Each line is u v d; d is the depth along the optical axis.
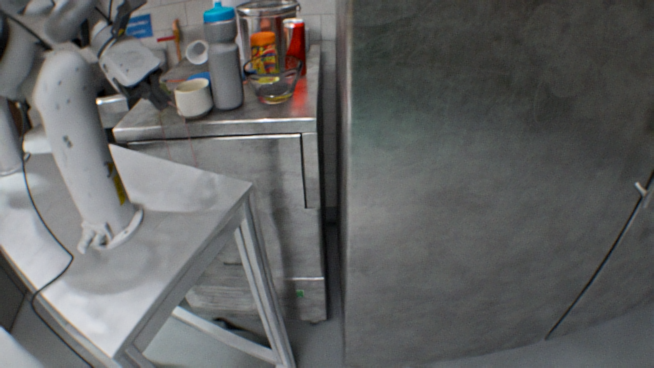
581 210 0.639
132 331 0.373
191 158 0.788
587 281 0.822
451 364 1.147
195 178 0.635
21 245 0.460
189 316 1.162
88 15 0.503
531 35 0.425
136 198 0.585
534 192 0.600
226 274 1.051
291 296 1.124
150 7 1.107
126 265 0.459
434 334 0.900
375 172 0.560
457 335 0.918
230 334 1.117
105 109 0.971
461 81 0.471
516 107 0.495
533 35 0.425
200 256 0.512
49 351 1.019
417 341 0.919
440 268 0.714
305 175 0.833
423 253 0.681
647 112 0.493
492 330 0.923
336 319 1.333
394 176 0.566
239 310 1.179
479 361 1.144
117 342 0.353
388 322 0.839
